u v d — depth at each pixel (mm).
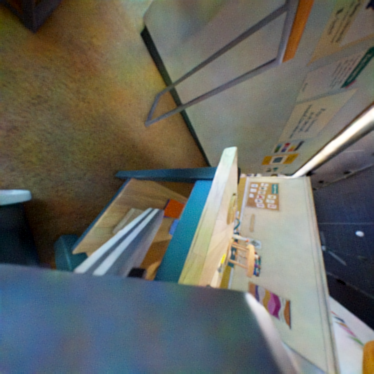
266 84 791
